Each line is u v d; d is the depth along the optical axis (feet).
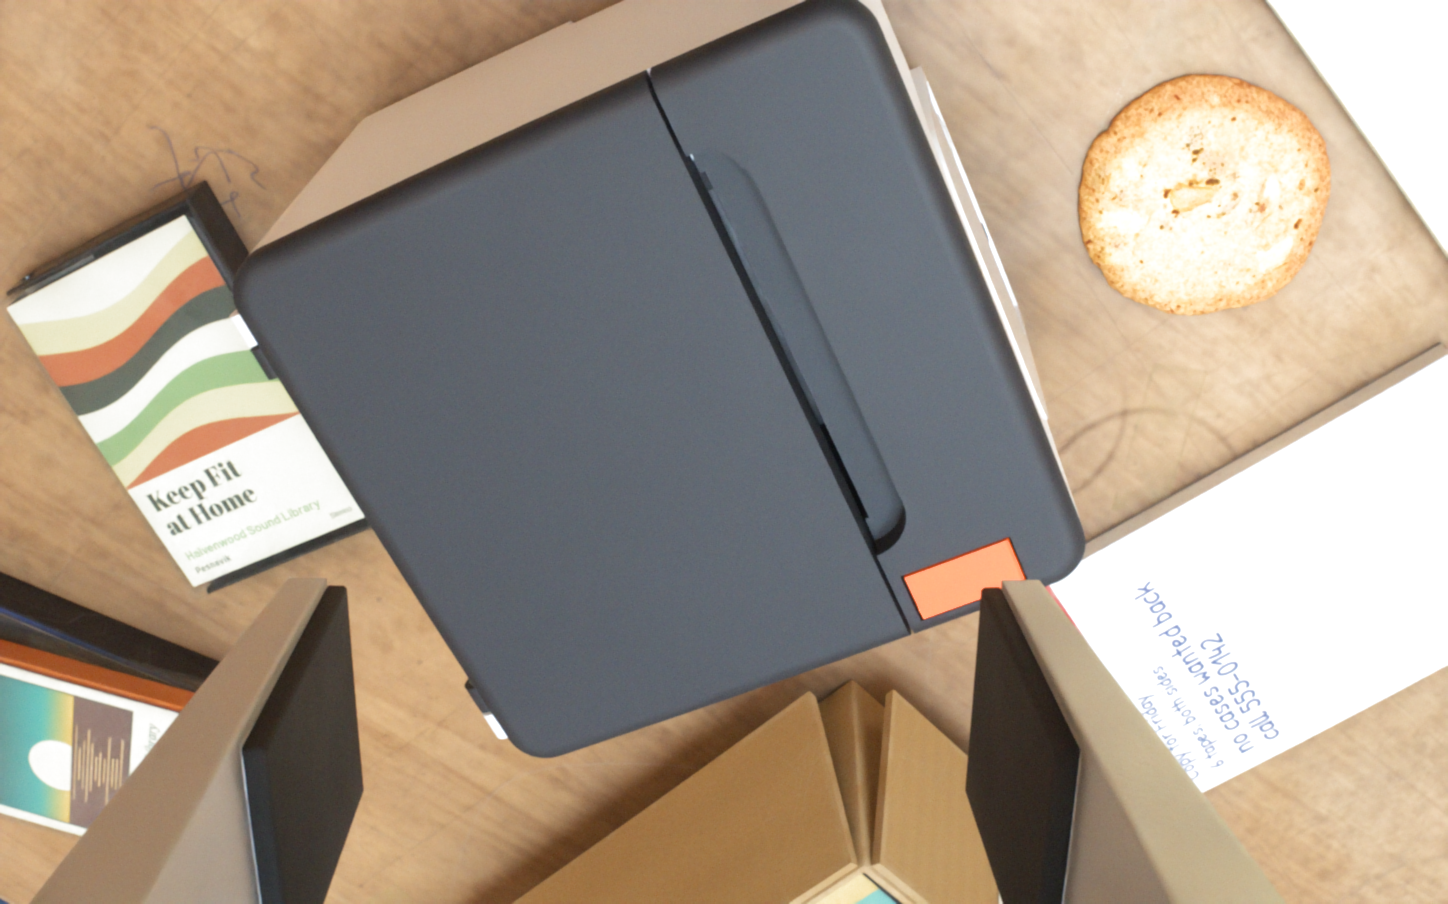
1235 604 1.520
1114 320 1.409
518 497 1.081
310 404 1.050
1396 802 1.677
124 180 1.362
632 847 1.569
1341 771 1.655
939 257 0.993
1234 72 1.298
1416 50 1.263
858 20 0.926
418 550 1.104
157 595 1.573
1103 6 1.275
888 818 1.400
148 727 1.521
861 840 1.383
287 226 1.044
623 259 0.997
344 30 1.297
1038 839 0.397
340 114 1.332
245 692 0.393
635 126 0.956
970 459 1.061
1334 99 1.306
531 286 1.007
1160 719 1.588
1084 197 1.343
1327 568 1.499
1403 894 1.745
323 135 1.341
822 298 1.008
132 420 1.420
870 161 0.964
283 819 0.388
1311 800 1.675
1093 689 0.404
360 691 1.624
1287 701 1.576
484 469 1.071
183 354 1.387
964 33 1.290
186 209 1.370
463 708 1.631
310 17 1.291
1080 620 1.531
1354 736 1.632
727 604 1.119
